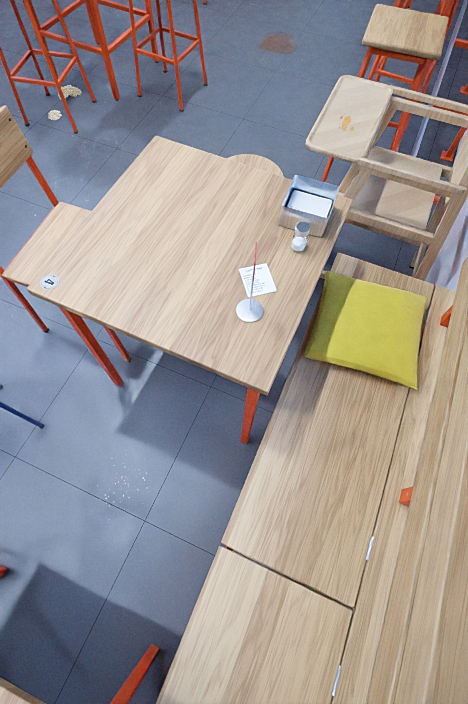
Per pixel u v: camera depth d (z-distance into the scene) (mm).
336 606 960
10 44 2838
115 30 2944
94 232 1099
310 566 998
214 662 908
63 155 2324
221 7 3120
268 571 992
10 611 1321
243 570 991
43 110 2509
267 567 1019
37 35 1974
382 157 1526
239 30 2972
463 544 668
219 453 1565
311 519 1047
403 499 1045
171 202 1155
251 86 2659
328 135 1264
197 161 1236
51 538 1420
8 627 1301
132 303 997
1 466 1529
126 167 2287
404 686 674
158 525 1445
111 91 2609
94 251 1069
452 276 1498
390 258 2019
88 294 1007
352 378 1230
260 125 2477
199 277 1037
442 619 658
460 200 1200
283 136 2433
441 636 648
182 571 1381
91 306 991
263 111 2540
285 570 993
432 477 880
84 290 1012
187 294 1012
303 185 1130
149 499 1484
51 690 1231
